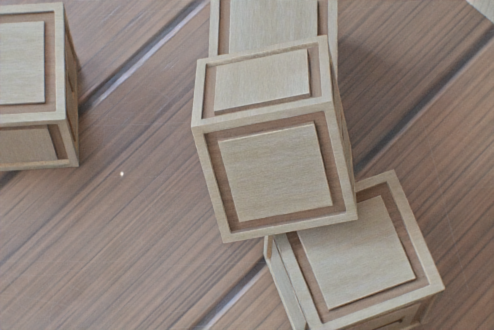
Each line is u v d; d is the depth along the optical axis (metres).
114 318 0.552
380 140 0.579
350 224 0.515
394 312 0.511
